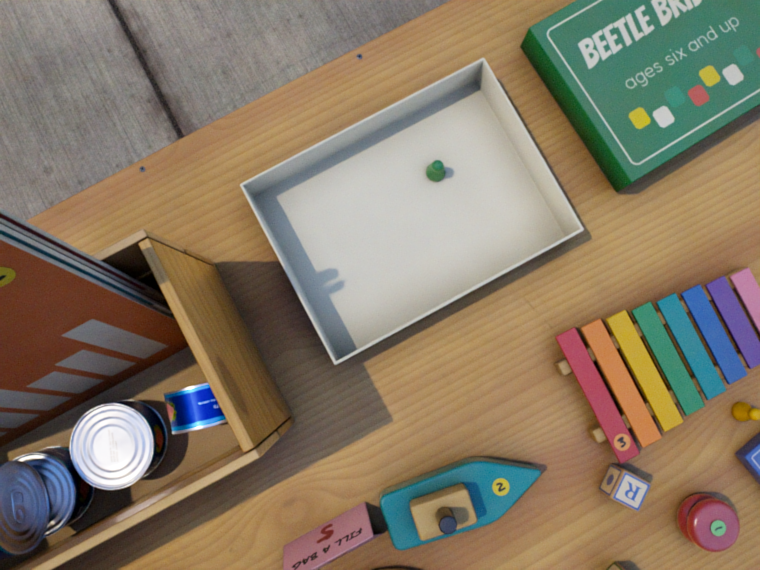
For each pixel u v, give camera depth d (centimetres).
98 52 142.4
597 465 61.3
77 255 39.6
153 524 60.7
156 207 63.7
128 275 46.4
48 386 52.2
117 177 64.0
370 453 61.4
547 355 62.3
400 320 62.3
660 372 62.1
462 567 60.3
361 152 64.0
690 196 63.9
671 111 59.6
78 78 141.8
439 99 64.5
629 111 59.5
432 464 61.3
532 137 64.5
